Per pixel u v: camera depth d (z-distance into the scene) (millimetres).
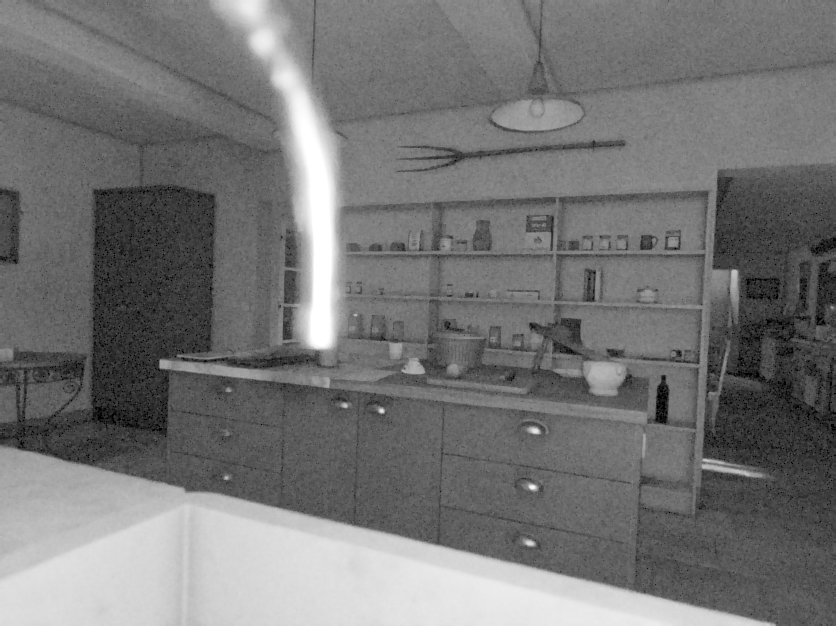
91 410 4812
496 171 3739
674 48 2872
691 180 3247
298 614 645
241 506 716
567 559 1632
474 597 556
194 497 742
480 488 1742
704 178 3219
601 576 1592
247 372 2078
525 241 3538
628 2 2460
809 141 3006
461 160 3842
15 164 4152
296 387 2034
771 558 2620
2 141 4062
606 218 3448
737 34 2704
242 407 2142
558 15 2591
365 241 4169
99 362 4753
